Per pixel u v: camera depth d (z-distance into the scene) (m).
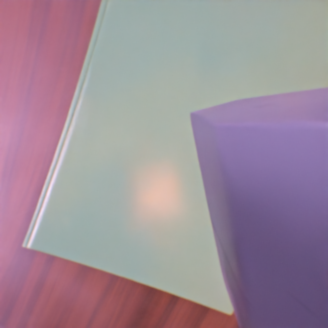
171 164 0.187
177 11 0.157
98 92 0.170
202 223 0.203
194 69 0.167
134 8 0.155
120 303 0.239
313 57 0.167
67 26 0.167
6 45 0.170
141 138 0.180
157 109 0.174
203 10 0.157
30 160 0.194
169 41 0.161
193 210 0.199
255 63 0.167
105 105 0.172
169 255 0.212
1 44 0.170
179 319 0.246
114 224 0.201
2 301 0.233
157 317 0.245
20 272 0.224
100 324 0.245
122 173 0.188
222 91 0.171
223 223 0.058
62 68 0.174
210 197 0.067
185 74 0.167
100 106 0.172
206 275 0.219
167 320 0.246
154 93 0.171
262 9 0.158
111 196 0.194
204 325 0.249
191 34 0.160
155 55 0.163
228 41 0.162
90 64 0.165
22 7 0.164
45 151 0.192
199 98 0.172
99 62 0.164
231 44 0.163
